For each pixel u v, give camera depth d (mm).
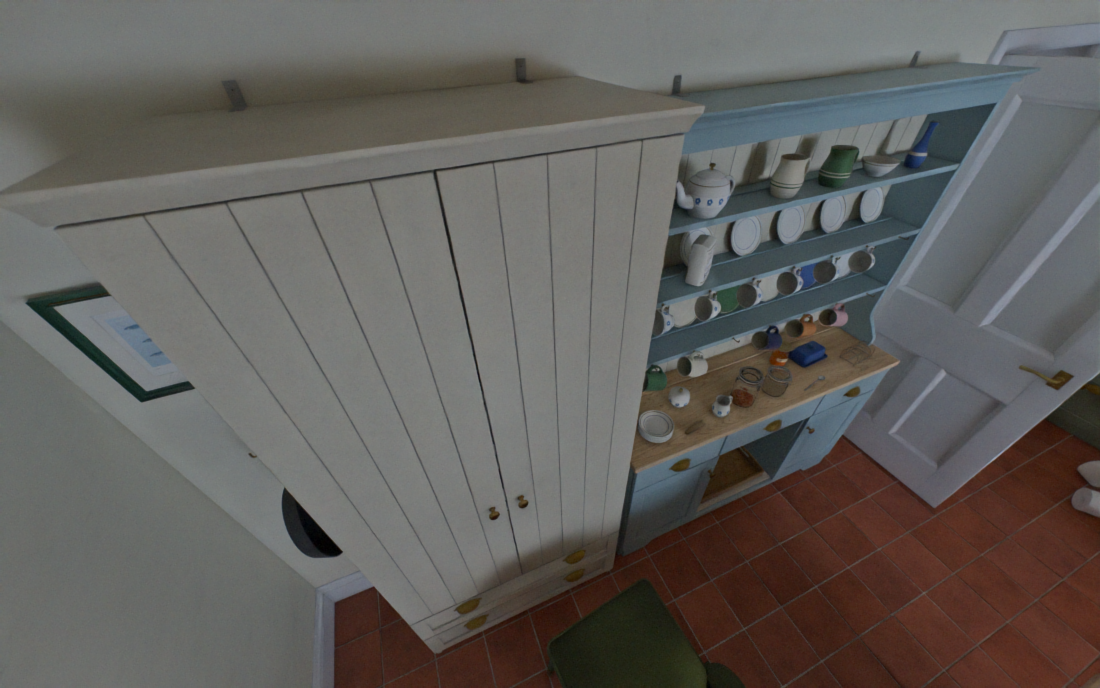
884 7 1221
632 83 1065
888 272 1836
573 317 866
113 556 943
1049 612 1861
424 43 848
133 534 1013
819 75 1276
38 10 637
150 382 1034
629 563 2085
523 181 644
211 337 601
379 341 716
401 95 845
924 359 2081
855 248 1573
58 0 639
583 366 977
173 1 685
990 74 1215
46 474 849
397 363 760
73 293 844
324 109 743
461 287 716
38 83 681
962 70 1297
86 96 710
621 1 942
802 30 1162
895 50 1333
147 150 540
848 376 1856
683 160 1248
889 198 1751
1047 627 1817
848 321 2075
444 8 827
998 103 1378
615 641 1443
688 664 1387
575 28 939
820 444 2270
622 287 869
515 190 648
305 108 759
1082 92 1395
